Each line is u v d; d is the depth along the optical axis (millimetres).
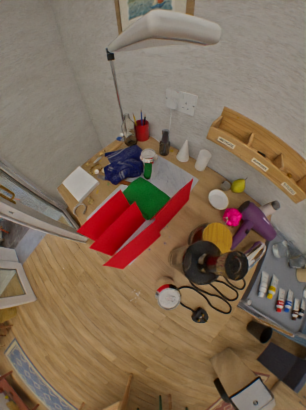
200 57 213
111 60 285
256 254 299
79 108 810
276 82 141
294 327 209
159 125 567
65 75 517
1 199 339
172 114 466
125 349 708
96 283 1021
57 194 1168
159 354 685
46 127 685
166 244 392
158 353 691
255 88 193
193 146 534
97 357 633
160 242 395
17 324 626
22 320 677
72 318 823
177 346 723
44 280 978
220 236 285
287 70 99
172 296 223
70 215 1350
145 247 373
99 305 919
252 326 669
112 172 477
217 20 95
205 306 295
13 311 696
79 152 1120
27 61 254
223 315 273
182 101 379
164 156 567
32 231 1237
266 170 266
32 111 515
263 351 516
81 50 348
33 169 785
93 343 713
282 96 155
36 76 371
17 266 928
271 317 273
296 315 222
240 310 835
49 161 888
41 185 937
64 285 982
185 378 513
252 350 566
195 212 439
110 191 486
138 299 963
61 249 1161
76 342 692
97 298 951
